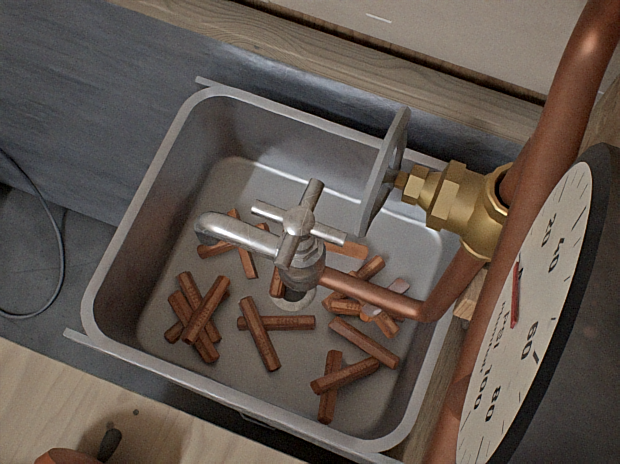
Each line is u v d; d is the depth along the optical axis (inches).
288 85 28.44
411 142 28.91
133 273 28.68
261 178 32.98
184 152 29.34
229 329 30.81
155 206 28.45
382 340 30.69
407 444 40.68
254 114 29.26
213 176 32.97
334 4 24.57
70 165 50.92
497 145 26.63
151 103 35.26
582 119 9.72
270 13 27.45
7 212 64.01
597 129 22.11
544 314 4.25
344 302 30.40
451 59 24.92
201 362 30.37
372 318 28.70
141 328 30.77
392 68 25.82
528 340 4.41
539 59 23.16
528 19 21.67
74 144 46.06
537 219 5.74
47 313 61.20
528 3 21.06
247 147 32.19
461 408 7.94
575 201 4.60
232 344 30.61
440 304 18.47
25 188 63.12
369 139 28.14
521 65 23.78
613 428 3.74
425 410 38.38
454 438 8.38
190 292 30.24
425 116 26.67
